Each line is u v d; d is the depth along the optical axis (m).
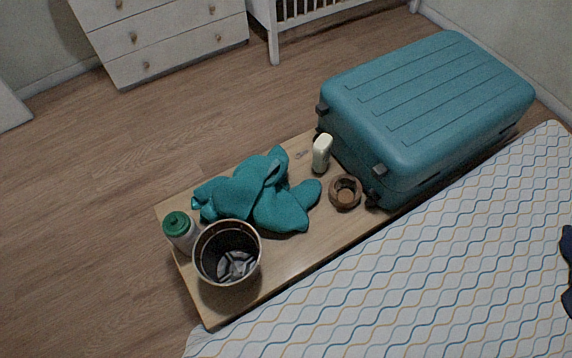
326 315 0.721
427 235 0.821
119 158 1.617
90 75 1.977
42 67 1.815
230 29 1.907
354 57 2.032
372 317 0.717
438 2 2.152
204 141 1.672
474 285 0.751
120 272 1.302
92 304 1.228
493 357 0.662
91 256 1.337
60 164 1.600
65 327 1.175
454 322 0.707
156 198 1.491
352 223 0.936
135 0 1.480
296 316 0.718
